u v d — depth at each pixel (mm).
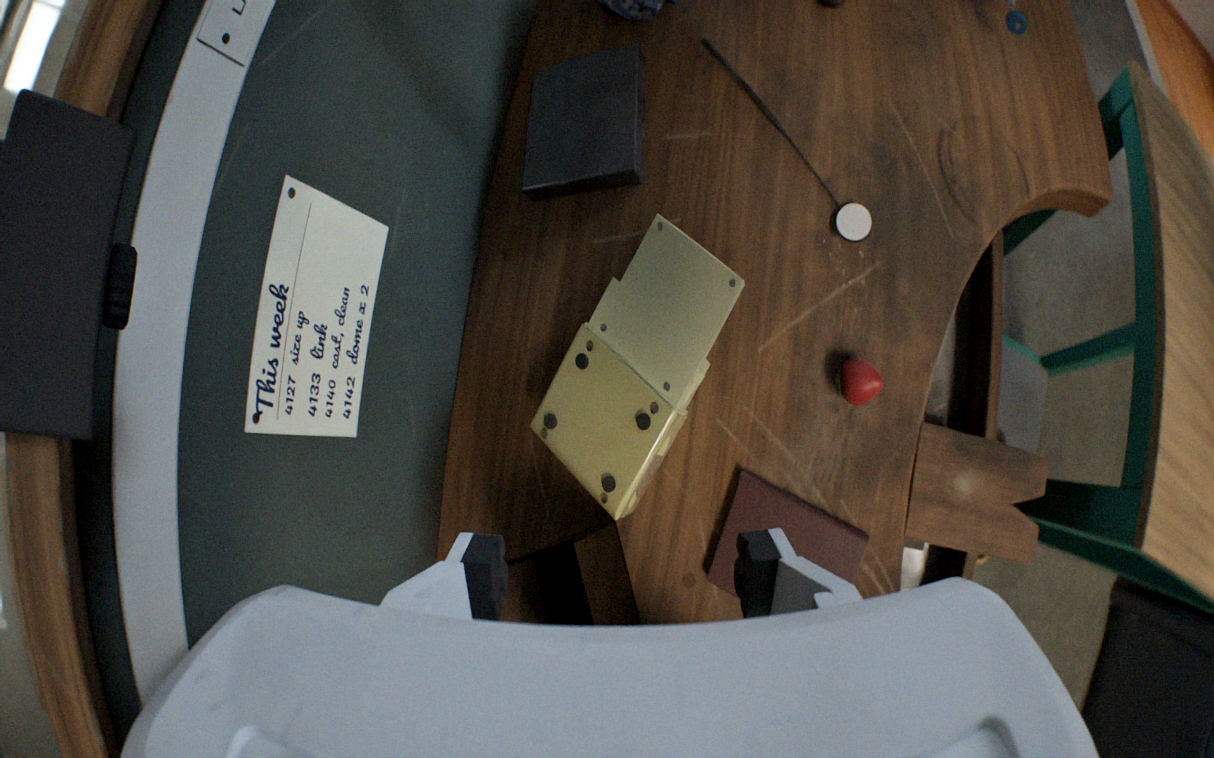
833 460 261
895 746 51
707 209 299
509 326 351
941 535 231
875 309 255
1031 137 204
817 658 72
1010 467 213
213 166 126
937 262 239
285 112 174
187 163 112
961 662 61
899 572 240
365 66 218
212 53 106
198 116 110
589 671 74
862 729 56
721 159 297
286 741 50
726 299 254
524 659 76
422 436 337
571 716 65
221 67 114
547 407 286
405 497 325
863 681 65
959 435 230
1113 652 569
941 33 233
